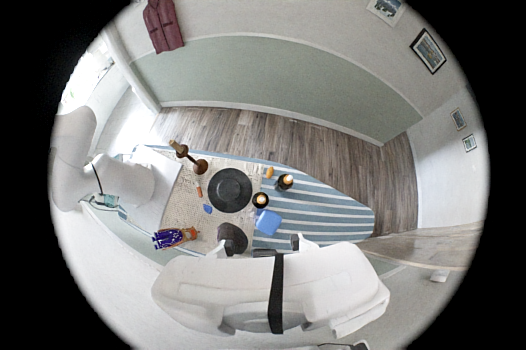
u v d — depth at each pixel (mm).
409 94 632
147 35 336
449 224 601
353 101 1065
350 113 1243
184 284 73
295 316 52
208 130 1389
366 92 894
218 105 1456
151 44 459
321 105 1257
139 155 383
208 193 399
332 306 51
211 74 998
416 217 1442
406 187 1549
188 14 324
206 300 62
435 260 195
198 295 65
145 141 1268
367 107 1065
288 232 399
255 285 80
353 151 1536
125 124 1287
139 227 330
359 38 436
